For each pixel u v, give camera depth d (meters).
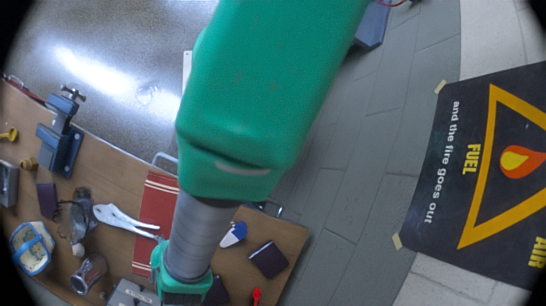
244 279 0.802
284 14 0.128
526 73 0.323
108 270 0.666
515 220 0.282
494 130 0.392
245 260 0.805
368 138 0.870
